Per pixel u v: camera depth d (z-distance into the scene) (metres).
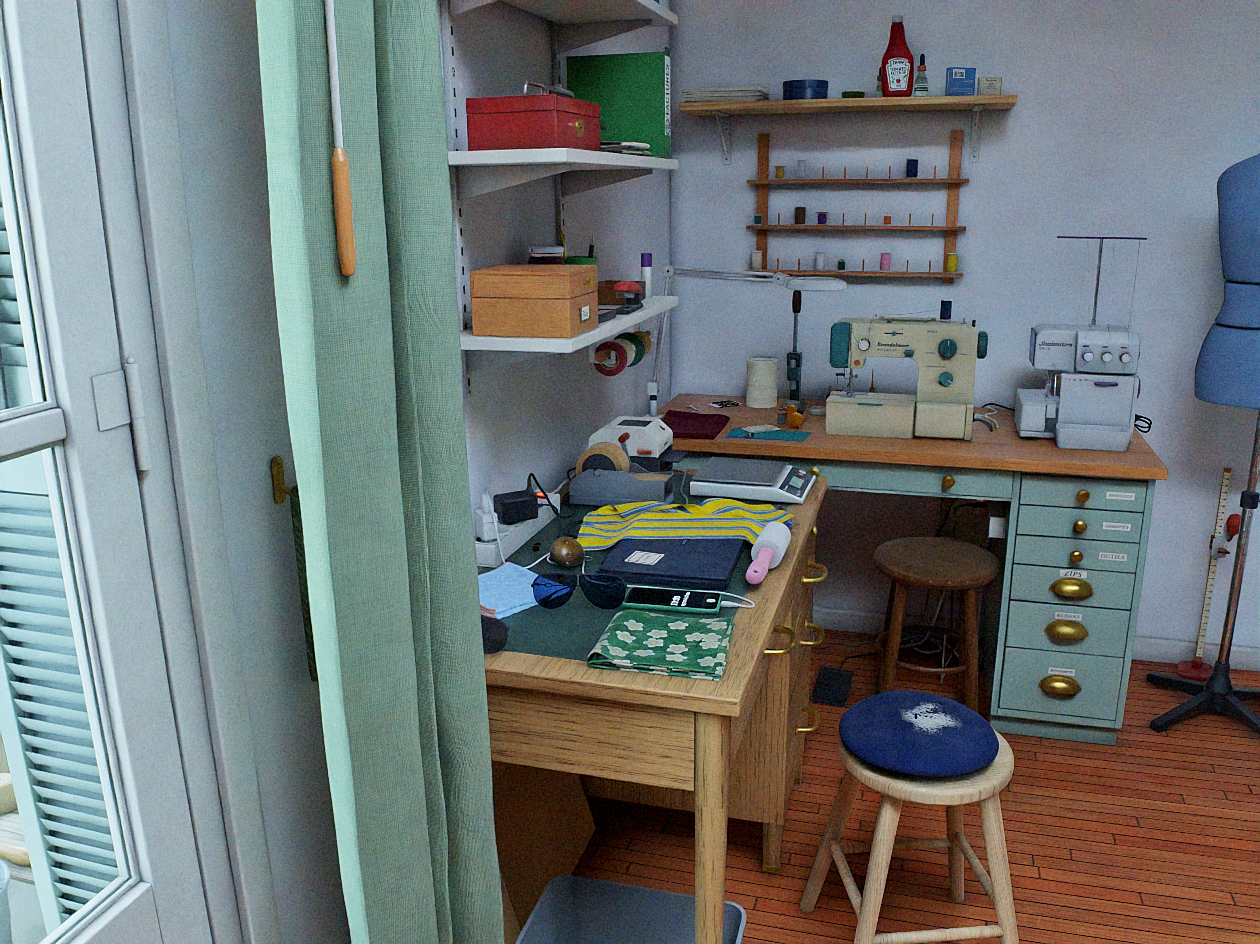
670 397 3.216
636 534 1.813
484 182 1.665
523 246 1.996
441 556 1.181
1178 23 2.563
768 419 2.817
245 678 1.241
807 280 2.568
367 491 1.046
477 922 1.341
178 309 1.067
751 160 2.966
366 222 0.988
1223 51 2.550
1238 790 2.334
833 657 3.068
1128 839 2.170
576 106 1.598
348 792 1.052
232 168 1.154
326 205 0.963
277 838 1.324
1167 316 2.756
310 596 1.028
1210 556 2.885
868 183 2.890
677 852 2.167
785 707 1.984
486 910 1.343
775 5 2.834
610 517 1.973
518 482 2.052
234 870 1.233
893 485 2.502
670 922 1.719
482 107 1.554
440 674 1.227
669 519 1.895
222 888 1.222
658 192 2.922
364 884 1.152
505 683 1.364
